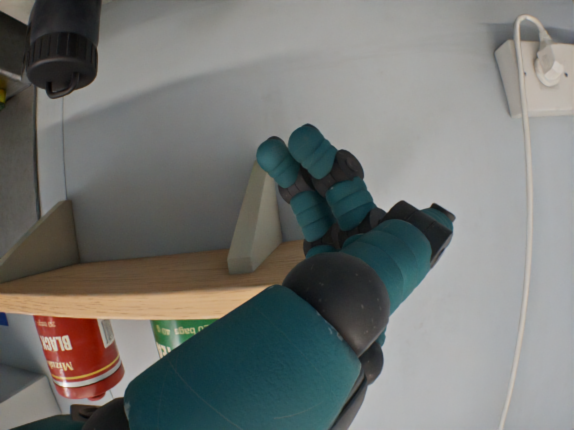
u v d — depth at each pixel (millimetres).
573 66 225
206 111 323
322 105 305
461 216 289
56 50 176
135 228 342
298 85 308
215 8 316
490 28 271
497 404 287
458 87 283
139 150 337
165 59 328
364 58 296
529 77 236
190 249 332
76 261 348
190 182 329
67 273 262
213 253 293
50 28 174
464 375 294
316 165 86
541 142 270
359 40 296
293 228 315
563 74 228
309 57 304
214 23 317
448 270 294
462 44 278
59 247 321
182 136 328
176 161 330
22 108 359
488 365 289
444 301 295
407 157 295
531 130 271
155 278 193
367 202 84
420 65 288
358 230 82
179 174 330
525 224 278
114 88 340
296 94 308
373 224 79
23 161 360
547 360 276
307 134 84
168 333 197
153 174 335
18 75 321
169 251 336
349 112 302
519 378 282
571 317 269
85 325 239
